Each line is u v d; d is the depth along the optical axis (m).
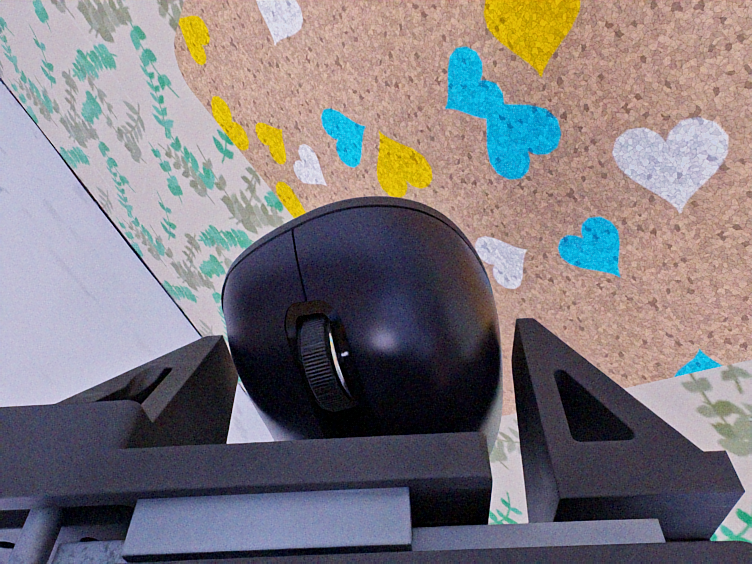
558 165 0.247
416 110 0.280
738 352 0.241
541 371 0.127
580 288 0.275
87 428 0.094
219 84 0.369
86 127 0.543
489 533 0.086
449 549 0.084
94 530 0.095
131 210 0.583
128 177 0.544
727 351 0.244
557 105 0.233
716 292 0.233
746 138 0.197
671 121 0.209
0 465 0.090
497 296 0.313
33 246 0.594
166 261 0.597
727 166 0.205
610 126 0.224
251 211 0.436
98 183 0.599
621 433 0.118
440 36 0.250
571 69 0.222
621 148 0.226
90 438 0.093
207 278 0.555
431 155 0.289
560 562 0.074
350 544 0.080
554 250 0.273
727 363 0.247
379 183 0.324
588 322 0.283
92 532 0.095
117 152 0.530
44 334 0.577
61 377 0.573
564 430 0.116
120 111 0.483
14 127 0.610
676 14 0.191
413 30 0.257
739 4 0.179
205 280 0.560
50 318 0.584
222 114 0.384
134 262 0.641
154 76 0.420
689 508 0.109
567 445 0.113
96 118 0.519
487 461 0.086
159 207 0.537
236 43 0.337
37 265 0.591
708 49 0.190
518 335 0.137
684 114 0.205
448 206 0.300
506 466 0.404
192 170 0.460
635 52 0.204
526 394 0.132
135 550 0.082
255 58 0.334
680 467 0.108
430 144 0.286
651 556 0.074
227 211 0.460
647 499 0.106
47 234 0.604
